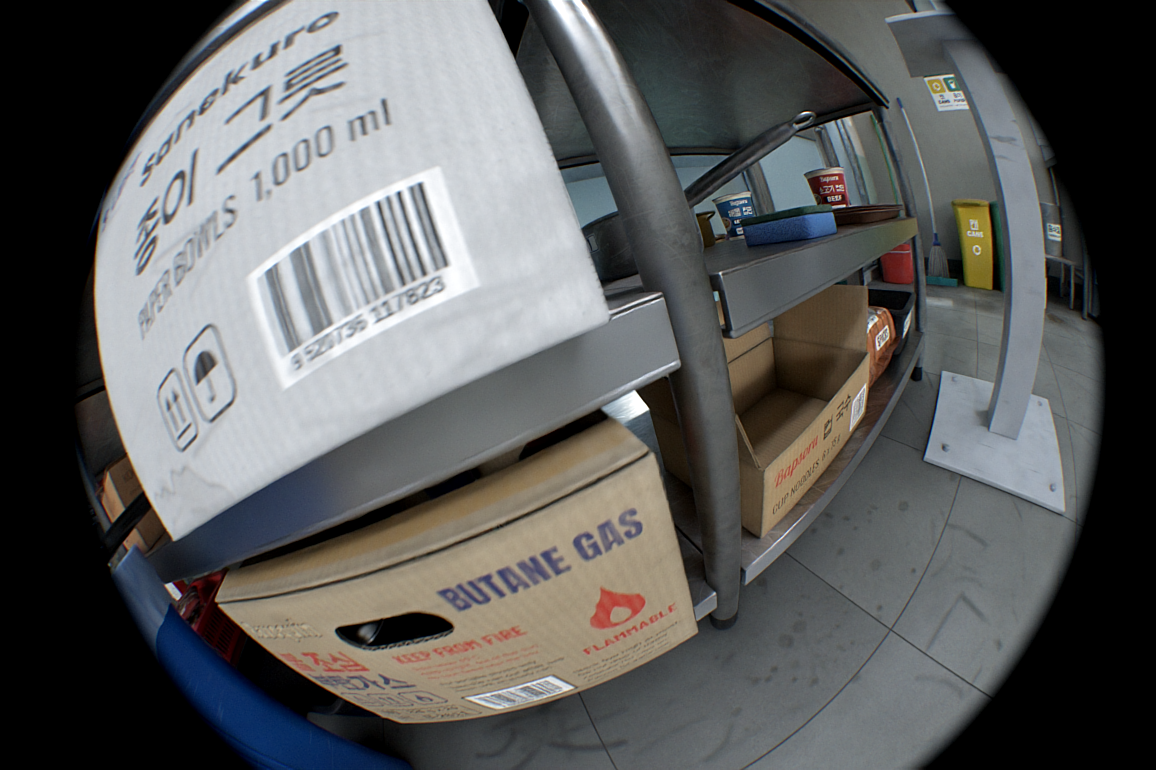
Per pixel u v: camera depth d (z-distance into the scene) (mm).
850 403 324
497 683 144
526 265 94
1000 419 194
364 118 58
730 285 163
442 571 110
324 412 78
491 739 192
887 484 362
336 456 107
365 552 107
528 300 97
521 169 85
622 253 332
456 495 138
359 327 78
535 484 130
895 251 1096
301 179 56
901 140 842
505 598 125
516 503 121
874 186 1301
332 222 66
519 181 86
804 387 492
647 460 133
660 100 403
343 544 114
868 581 242
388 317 81
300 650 82
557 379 138
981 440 236
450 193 79
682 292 151
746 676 220
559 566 131
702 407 175
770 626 275
